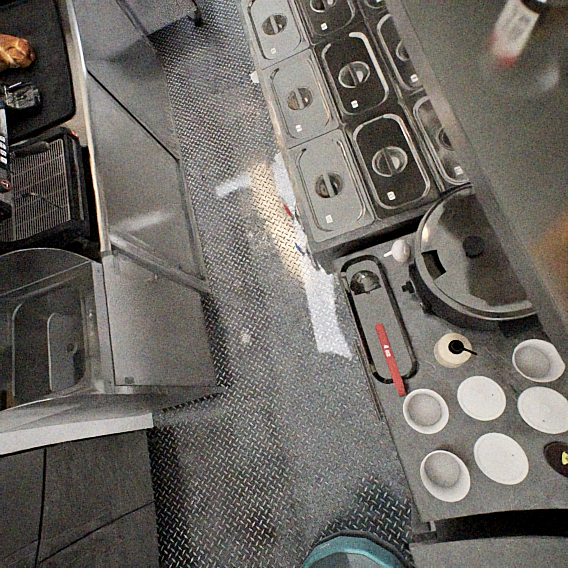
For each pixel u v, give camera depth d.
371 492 1.764
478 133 0.341
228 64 2.670
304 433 1.908
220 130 2.544
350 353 1.945
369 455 1.804
